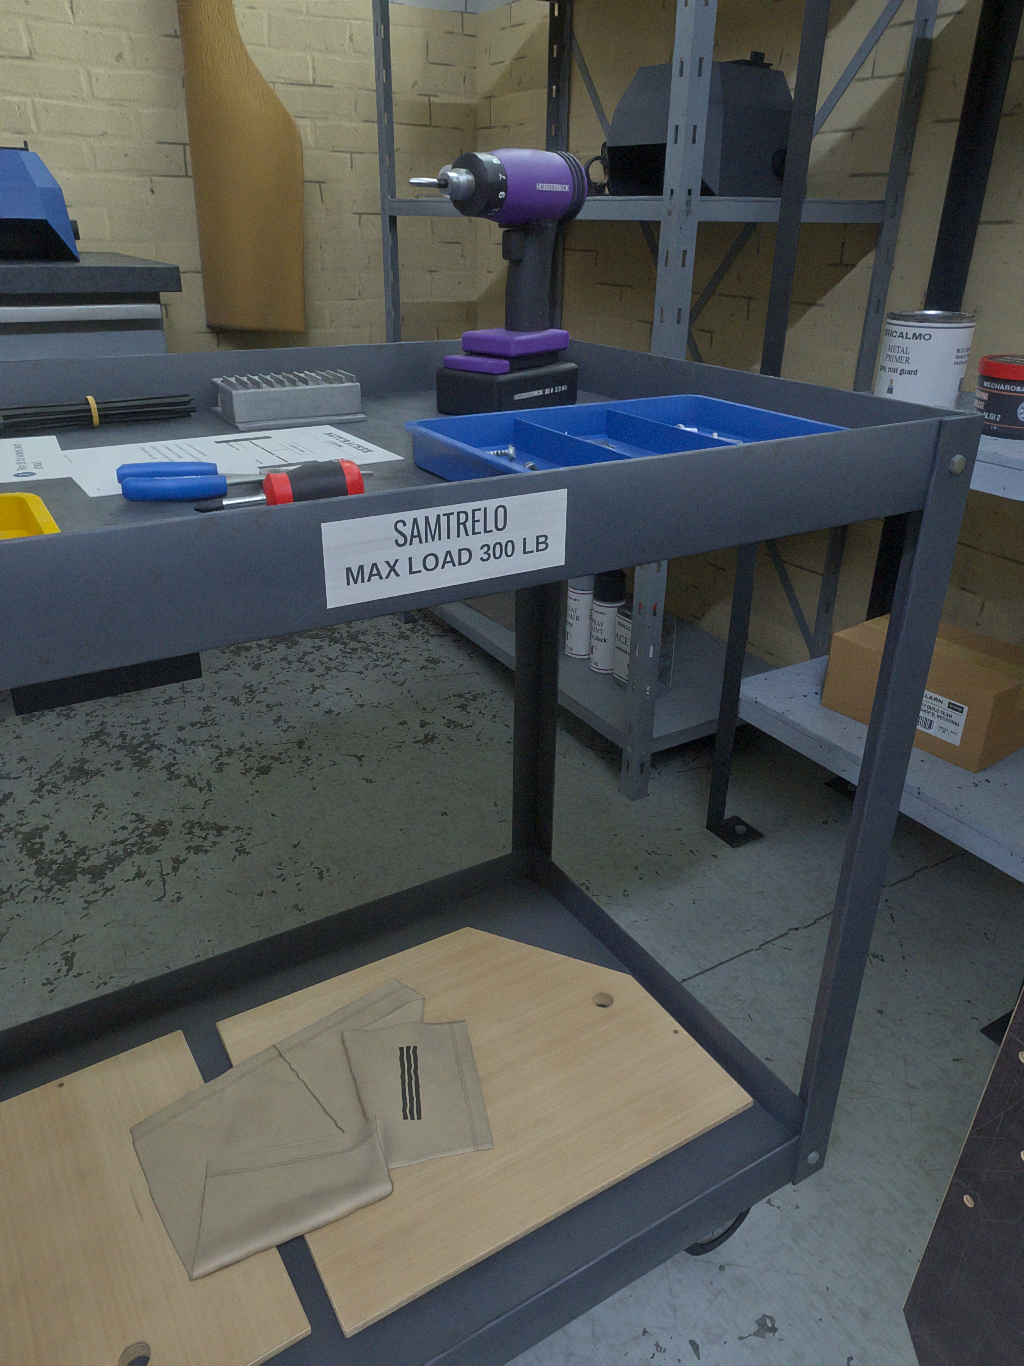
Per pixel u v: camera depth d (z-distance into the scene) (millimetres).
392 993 1089
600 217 1487
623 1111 954
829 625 1852
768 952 1394
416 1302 804
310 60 2293
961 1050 1237
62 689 2035
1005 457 1074
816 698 1509
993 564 1544
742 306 1884
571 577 510
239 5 2180
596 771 1841
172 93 2175
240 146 2165
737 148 1448
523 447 715
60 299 1734
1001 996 1324
